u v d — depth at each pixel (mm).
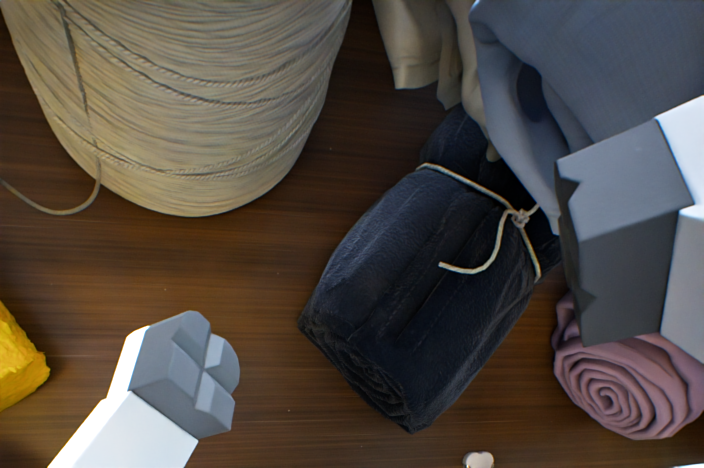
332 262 275
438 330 257
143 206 277
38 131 271
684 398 303
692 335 53
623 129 138
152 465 88
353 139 309
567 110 156
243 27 155
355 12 299
